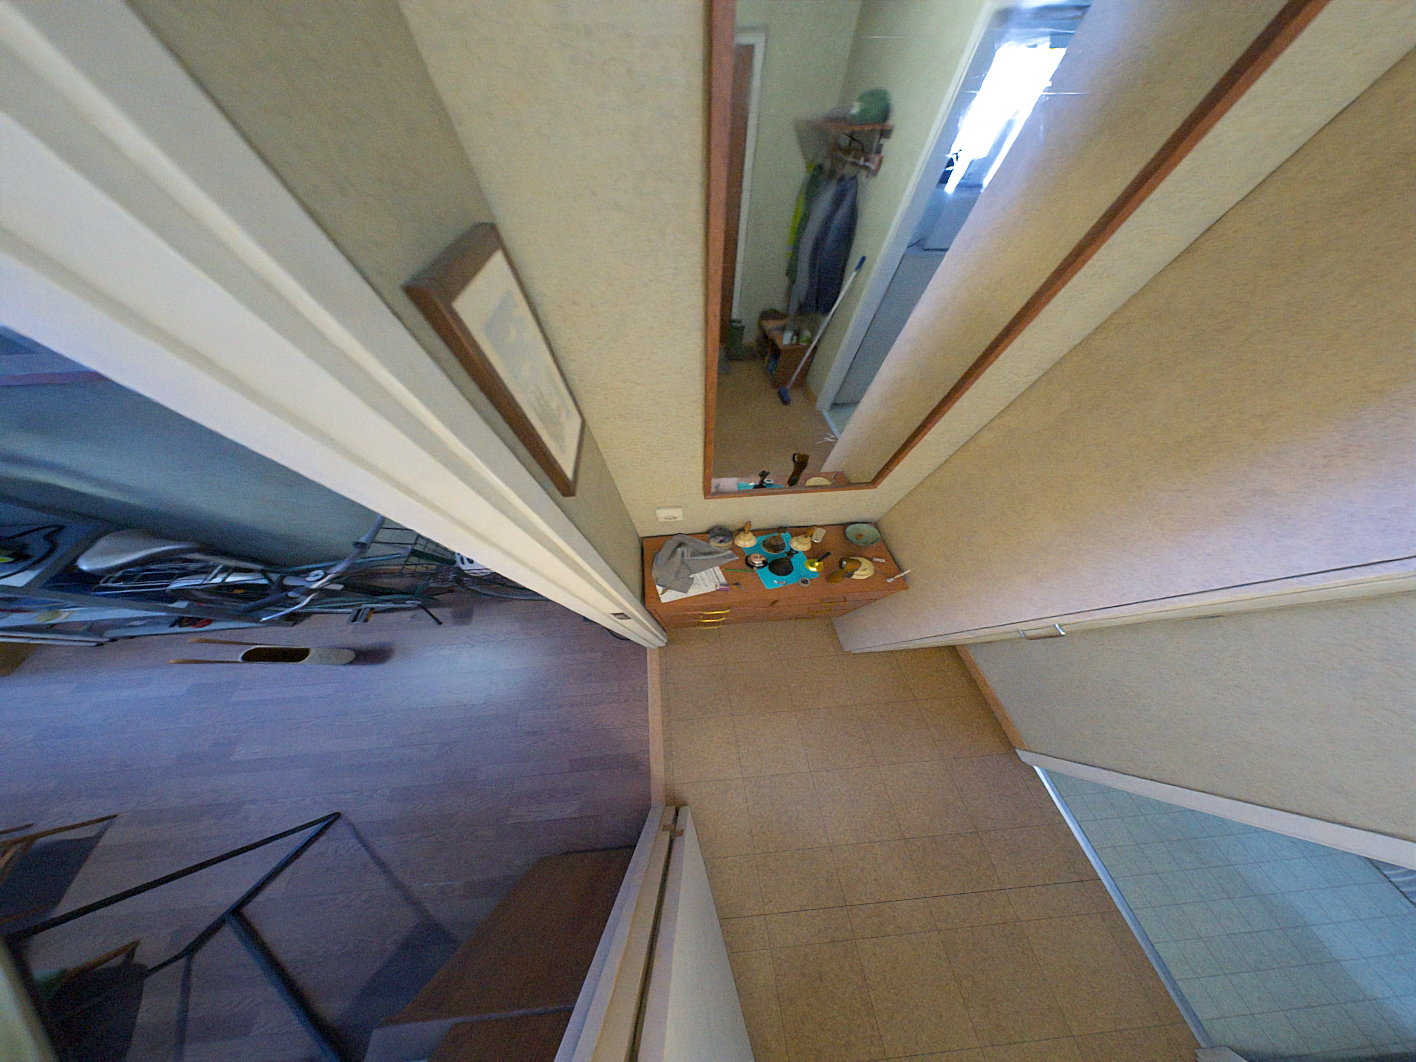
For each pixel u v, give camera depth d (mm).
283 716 1560
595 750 1463
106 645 1775
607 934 684
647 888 824
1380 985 1057
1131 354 527
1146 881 1201
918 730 1492
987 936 1128
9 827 1332
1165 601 524
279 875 1239
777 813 1327
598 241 405
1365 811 684
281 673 1677
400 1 257
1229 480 448
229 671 1686
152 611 1368
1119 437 553
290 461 225
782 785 1381
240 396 166
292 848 1284
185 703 1599
